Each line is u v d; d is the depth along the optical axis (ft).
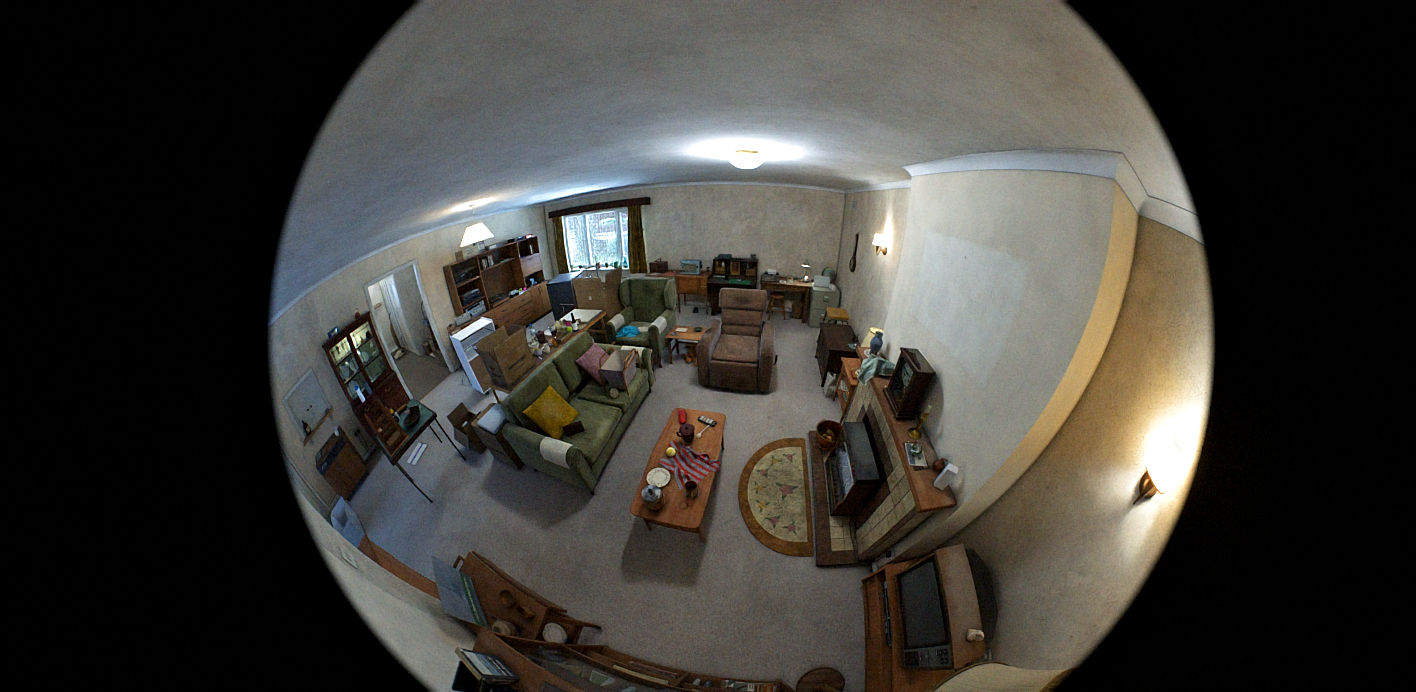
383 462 3.309
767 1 0.664
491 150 2.230
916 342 4.836
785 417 9.099
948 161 3.054
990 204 2.424
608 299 11.055
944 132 2.070
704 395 10.025
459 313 9.436
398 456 2.739
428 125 0.717
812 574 4.386
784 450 7.767
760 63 1.495
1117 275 0.731
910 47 0.805
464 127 1.202
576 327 9.091
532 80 1.068
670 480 5.292
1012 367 2.208
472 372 7.765
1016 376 2.119
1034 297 1.851
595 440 6.014
